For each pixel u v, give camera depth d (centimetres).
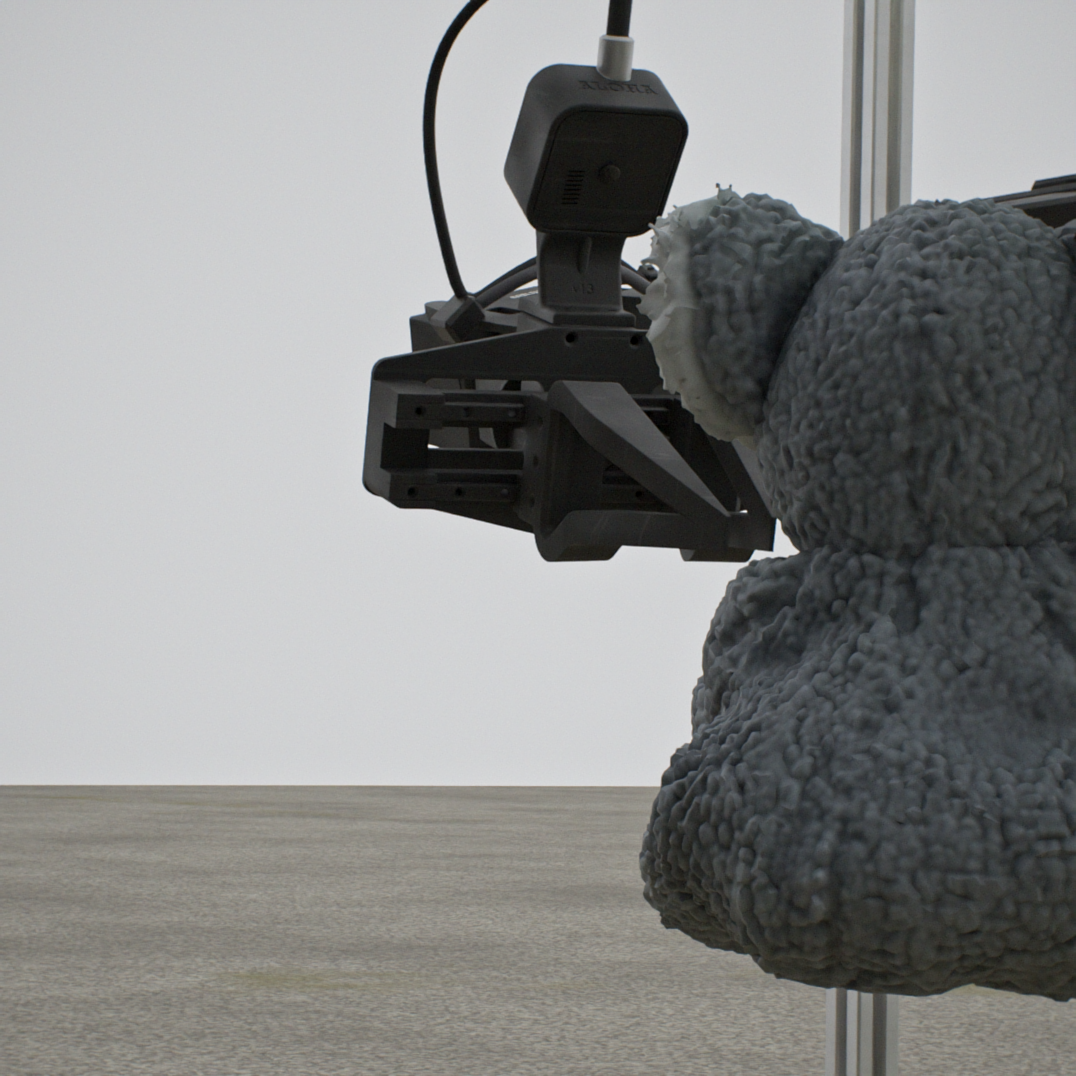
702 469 95.2
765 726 72.6
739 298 77.2
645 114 96.3
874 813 70.0
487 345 95.9
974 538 73.6
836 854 70.1
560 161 96.3
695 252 77.9
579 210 97.7
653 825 74.3
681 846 73.3
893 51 178.3
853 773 70.7
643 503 97.2
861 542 74.3
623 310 99.0
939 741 71.1
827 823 70.5
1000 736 71.6
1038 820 70.0
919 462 73.6
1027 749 71.5
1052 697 72.3
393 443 94.2
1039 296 74.4
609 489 96.2
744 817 71.5
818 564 74.8
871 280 75.3
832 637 74.0
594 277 99.1
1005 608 73.1
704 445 95.1
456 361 95.6
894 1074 175.5
